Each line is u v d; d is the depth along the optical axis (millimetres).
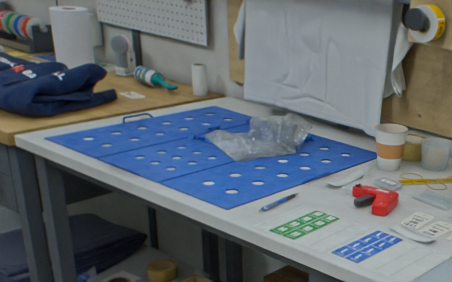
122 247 2739
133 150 1778
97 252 2670
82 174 1763
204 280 2417
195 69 2336
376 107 1923
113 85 2402
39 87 1941
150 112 2131
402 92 1986
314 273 1381
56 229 1922
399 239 1420
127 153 1752
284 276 2287
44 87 1958
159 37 2537
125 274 2612
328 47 1976
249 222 1436
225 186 1601
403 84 1954
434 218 1544
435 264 1330
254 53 2135
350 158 1873
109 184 1708
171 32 2445
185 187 1574
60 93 2023
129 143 1827
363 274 1267
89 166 1663
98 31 2693
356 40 1914
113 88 2364
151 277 2571
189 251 2853
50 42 2803
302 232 1410
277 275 2290
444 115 1932
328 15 1941
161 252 2806
